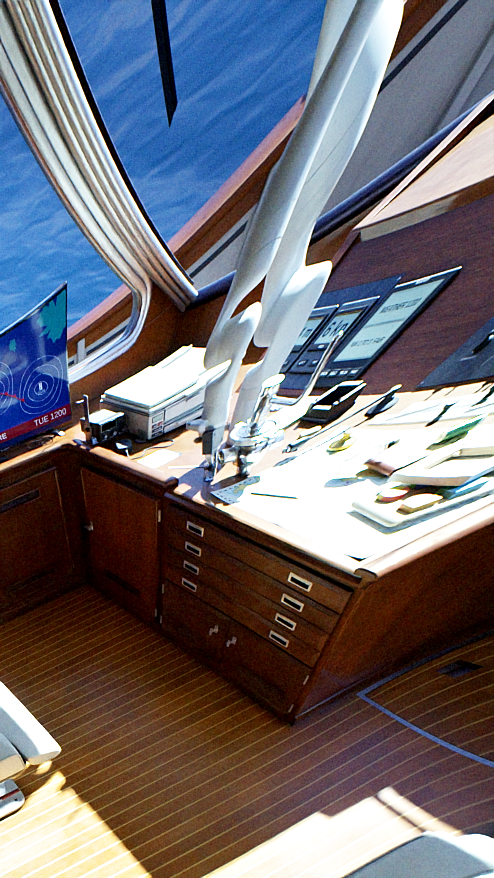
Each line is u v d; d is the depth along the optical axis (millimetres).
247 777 1896
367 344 1740
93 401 2302
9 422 2059
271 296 1530
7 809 2009
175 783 1949
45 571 2584
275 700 1916
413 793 1712
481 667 1950
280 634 1671
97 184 1915
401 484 1399
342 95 1344
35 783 2092
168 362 1997
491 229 1673
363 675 1926
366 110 1373
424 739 1819
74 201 1918
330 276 1880
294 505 1493
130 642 2458
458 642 2037
